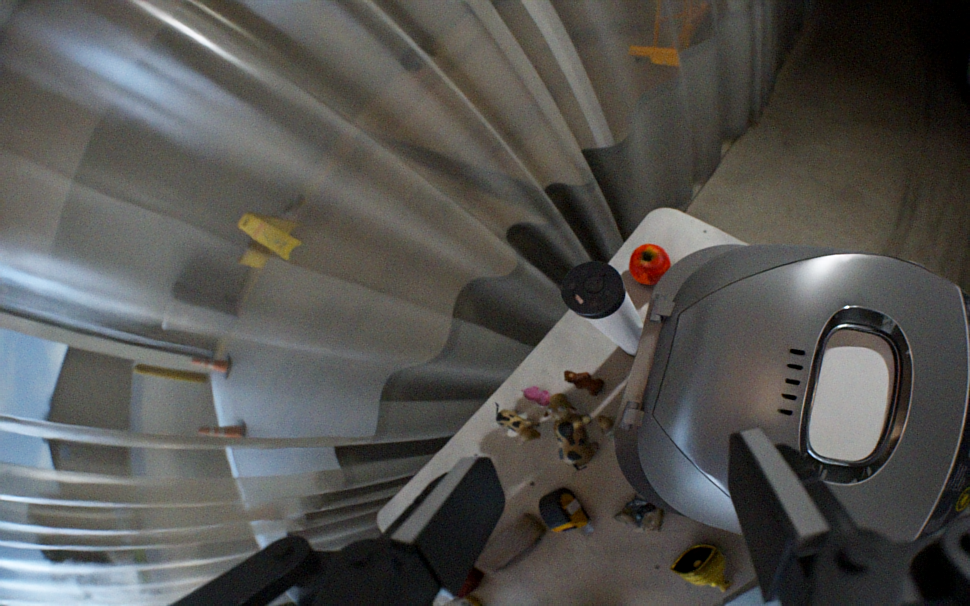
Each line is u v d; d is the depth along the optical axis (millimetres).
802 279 144
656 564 353
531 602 410
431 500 63
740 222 1072
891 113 712
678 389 182
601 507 426
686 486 160
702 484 151
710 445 151
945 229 565
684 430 166
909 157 669
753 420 138
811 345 129
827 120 911
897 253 699
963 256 505
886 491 86
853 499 95
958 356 81
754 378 144
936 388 84
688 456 159
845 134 859
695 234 476
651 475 193
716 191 1148
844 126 862
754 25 614
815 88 950
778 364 138
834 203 873
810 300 137
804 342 132
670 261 486
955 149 499
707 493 148
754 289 162
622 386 472
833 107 895
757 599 266
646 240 515
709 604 287
